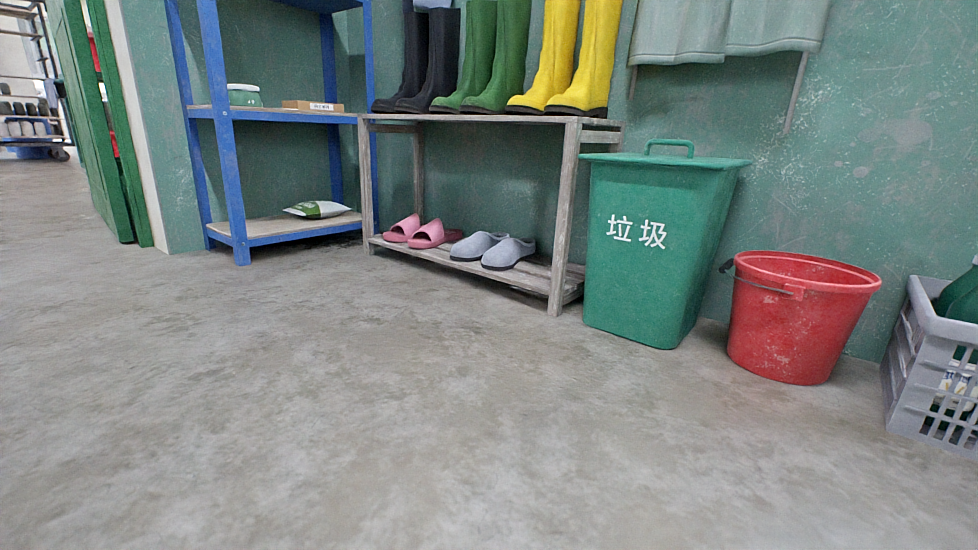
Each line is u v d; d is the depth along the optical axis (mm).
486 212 1640
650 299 1003
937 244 896
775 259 1025
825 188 991
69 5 1432
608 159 963
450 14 1443
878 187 934
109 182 1615
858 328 1009
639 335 1045
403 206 1936
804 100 980
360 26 1853
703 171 865
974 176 843
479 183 1630
